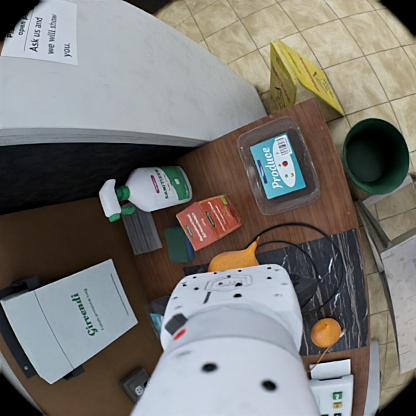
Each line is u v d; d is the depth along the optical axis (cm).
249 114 97.3
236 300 12.6
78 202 66.7
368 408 62.8
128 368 60.9
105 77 32.9
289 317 12.5
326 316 49.3
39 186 44.0
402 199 99.8
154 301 22.2
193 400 5.0
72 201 64.8
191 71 61.6
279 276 18.1
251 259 28.4
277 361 7.2
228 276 20.1
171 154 63.5
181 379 6.3
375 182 101.0
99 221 71.8
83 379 46.9
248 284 17.3
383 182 91.8
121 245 76.6
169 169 57.8
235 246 58.8
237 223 54.2
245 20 123.6
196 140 53.6
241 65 132.7
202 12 136.4
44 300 38.8
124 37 39.3
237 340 8.4
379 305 111.9
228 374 6.2
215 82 75.1
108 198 41.1
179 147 59.6
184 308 14.9
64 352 37.4
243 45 128.9
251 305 12.3
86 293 49.9
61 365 35.0
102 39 33.5
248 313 10.9
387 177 92.1
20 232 47.7
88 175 53.0
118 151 46.0
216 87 74.2
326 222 47.2
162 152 58.7
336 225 46.1
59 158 36.0
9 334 35.1
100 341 47.5
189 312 14.2
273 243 53.9
